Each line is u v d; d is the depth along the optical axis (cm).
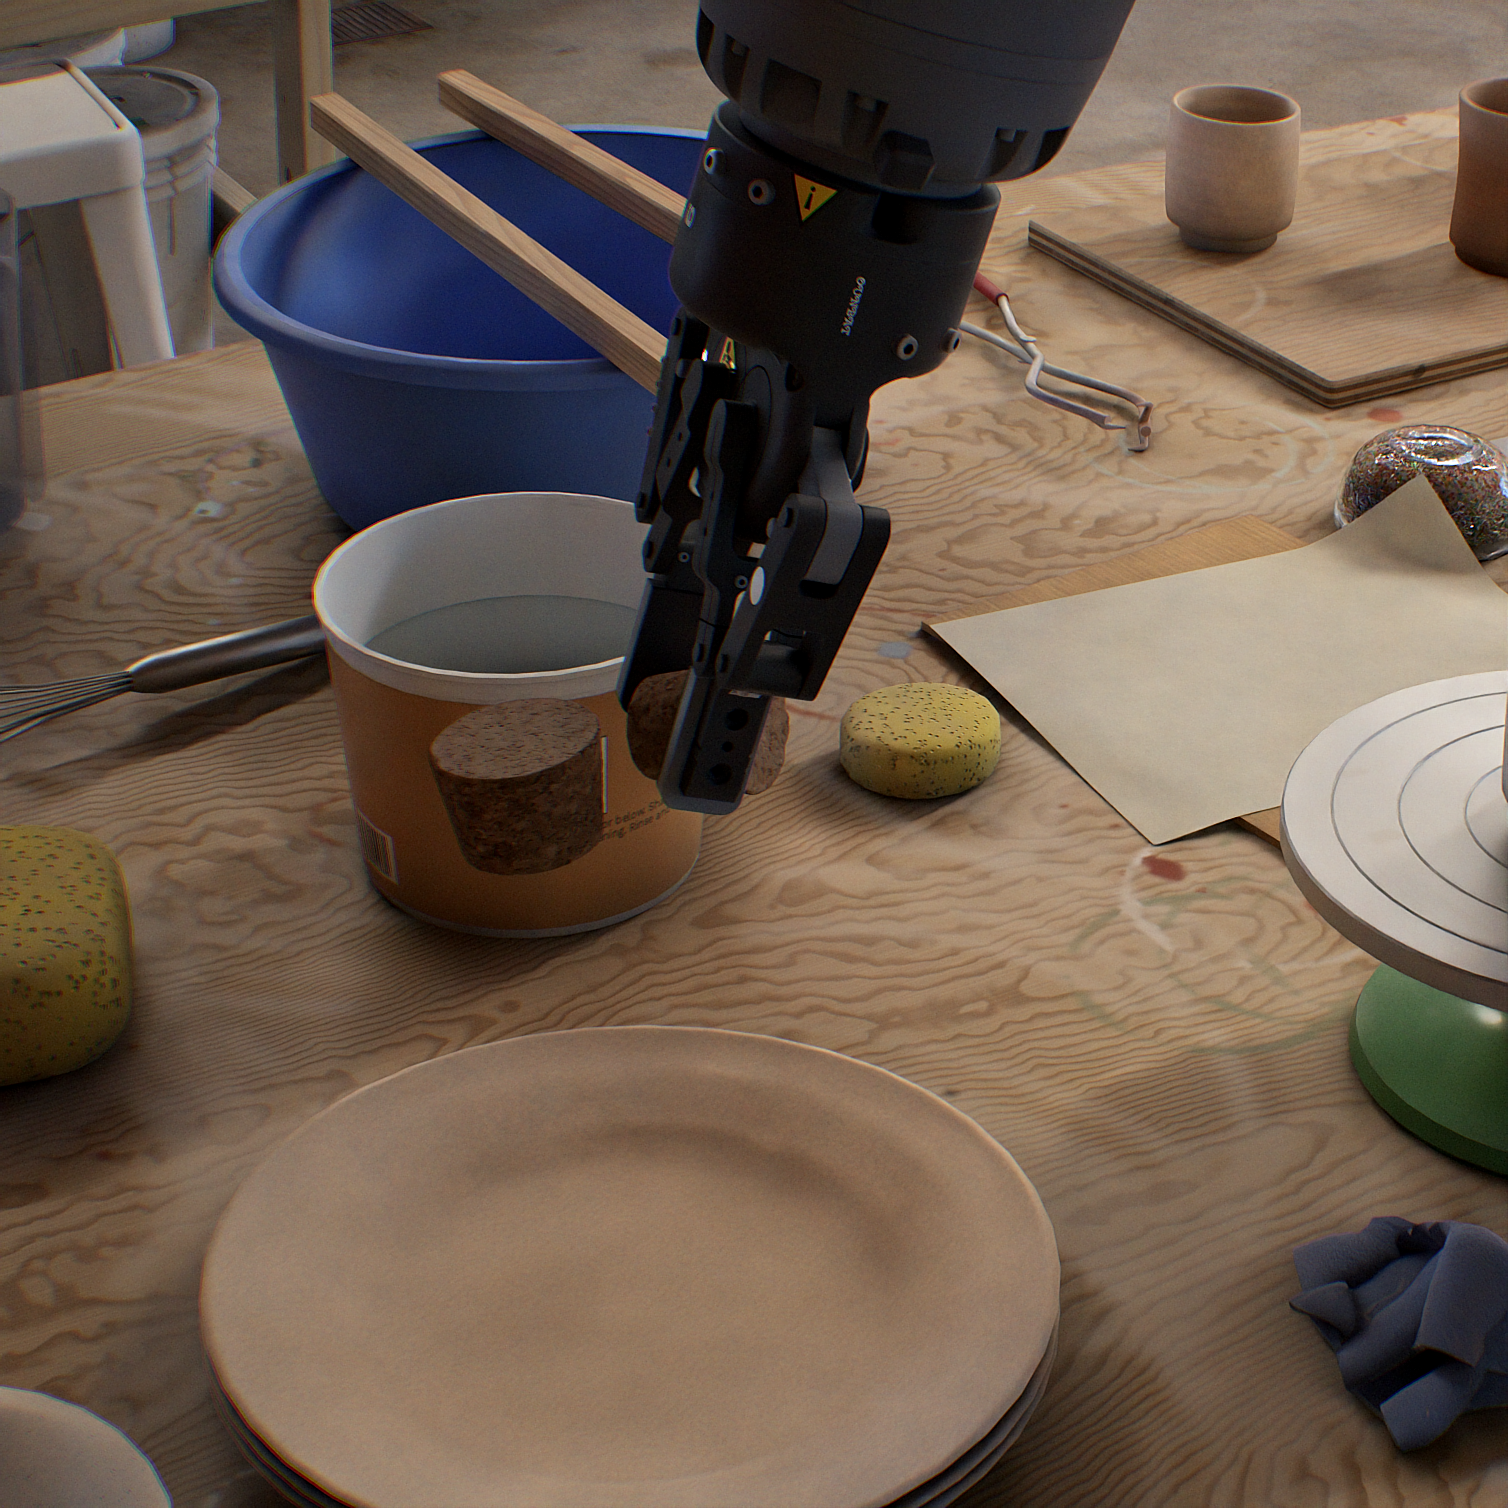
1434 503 168.3
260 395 180.3
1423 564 168.2
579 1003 130.1
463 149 179.0
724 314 80.9
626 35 544.7
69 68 321.3
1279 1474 108.4
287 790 143.0
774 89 78.3
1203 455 179.6
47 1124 120.1
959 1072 127.7
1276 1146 124.7
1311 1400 111.8
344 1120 115.8
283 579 160.8
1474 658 159.4
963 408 183.3
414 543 139.6
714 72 79.3
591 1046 121.0
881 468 175.8
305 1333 106.1
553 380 151.1
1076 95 80.1
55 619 155.7
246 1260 108.4
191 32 540.7
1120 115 518.5
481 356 181.5
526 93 515.8
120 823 139.6
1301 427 183.6
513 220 180.9
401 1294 110.0
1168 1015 132.1
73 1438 79.6
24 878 125.0
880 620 160.4
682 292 81.8
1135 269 198.9
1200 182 199.5
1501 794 127.5
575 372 151.2
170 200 359.2
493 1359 107.5
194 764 144.4
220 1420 106.5
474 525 141.0
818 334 80.7
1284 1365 113.4
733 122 81.4
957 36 76.6
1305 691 155.5
